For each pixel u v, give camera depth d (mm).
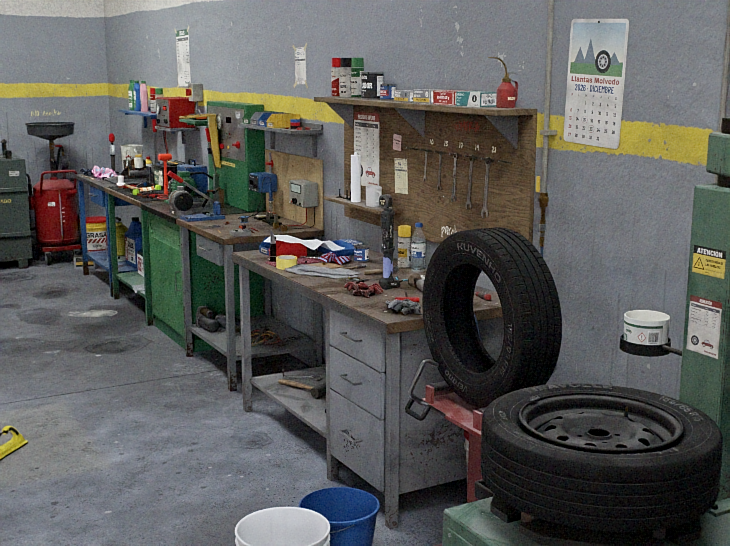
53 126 8702
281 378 5106
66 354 6218
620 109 3436
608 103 3485
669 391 3370
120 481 4338
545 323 3144
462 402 3544
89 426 4991
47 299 7654
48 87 9219
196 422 5048
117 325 6902
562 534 2375
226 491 4238
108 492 4227
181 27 7424
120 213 9549
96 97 9450
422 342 3850
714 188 2585
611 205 3528
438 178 4406
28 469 4465
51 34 9144
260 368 5937
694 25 3113
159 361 6074
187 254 6035
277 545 3280
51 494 4207
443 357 3530
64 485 4297
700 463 2300
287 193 5962
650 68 3296
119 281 8282
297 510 3257
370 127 4975
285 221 5900
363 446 4000
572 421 2609
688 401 2738
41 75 9168
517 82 3895
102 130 9536
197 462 4544
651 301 3402
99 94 9458
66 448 4707
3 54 8975
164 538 3820
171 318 6439
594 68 3530
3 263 9018
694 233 2657
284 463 4533
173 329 6493
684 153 3203
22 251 8761
